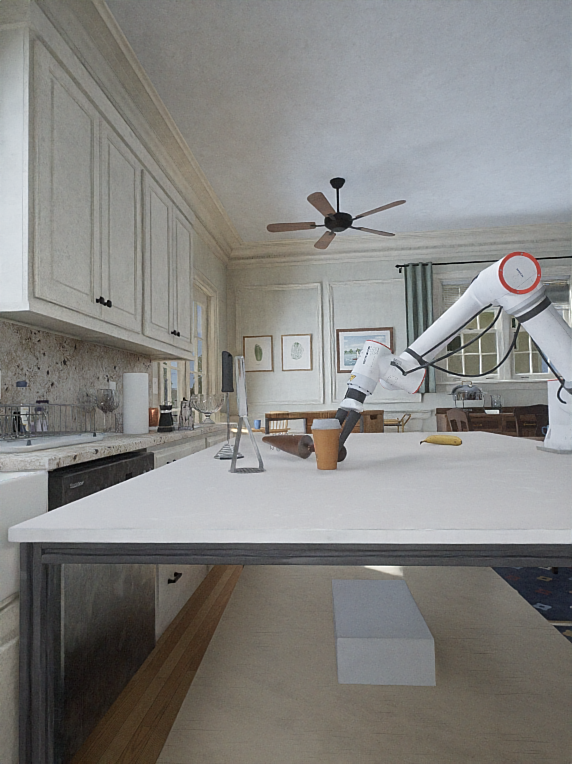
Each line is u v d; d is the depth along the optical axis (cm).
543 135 337.1
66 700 116.4
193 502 76.8
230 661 144.1
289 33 240.0
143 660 161.9
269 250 559.8
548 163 377.2
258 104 296.2
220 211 452.9
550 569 276.3
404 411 539.2
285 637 158.3
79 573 123.5
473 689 127.7
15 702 100.5
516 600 184.0
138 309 233.6
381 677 130.6
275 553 61.1
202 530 60.3
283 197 429.7
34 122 157.5
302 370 555.9
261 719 117.2
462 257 540.9
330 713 119.0
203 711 120.7
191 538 60.3
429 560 58.9
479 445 165.8
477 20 234.1
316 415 294.1
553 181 408.5
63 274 169.7
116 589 143.7
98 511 71.5
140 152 241.0
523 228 516.3
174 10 224.7
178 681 171.8
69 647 118.2
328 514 66.7
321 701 123.8
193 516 67.1
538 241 526.0
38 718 61.9
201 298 489.6
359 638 131.5
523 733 110.5
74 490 122.1
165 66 261.6
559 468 106.8
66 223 172.4
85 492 127.4
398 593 161.5
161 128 318.1
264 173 384.5
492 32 241.9
